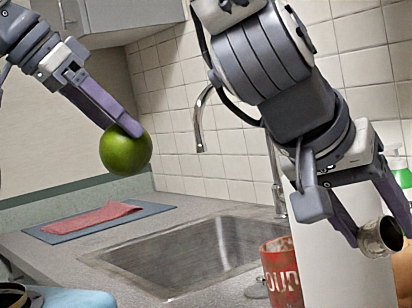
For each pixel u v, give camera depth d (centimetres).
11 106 209.9
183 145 206.6
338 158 51.0
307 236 69.6
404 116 122.4
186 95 197.3
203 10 44.1
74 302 41.9
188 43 189.1
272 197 168.3
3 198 207.9
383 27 122.0
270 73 44.9
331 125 49.1
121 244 155.6
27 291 46.1
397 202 56.3
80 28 171.1
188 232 164.3
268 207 166.2
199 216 173.1
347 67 133.1
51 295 44.5
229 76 44.9
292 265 91.3
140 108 230.1
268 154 165.5
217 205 183.9
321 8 135.9
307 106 48.5
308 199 46.2
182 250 162.9
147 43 213.3
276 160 151.3
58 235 179.8
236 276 114.1
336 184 54.4
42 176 215.4
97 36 180.2
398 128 124.4
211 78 47.8
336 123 49.2
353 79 132.3
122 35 191.4
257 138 168.3
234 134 177.9
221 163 187.7
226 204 182.9
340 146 50.6
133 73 228.7
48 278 137.9
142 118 230.5
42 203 215.2
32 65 74.0
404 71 119.9
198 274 164.8
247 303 99.3
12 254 171.9
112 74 230.3
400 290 88.1
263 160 168.2
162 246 160.0
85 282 128.1
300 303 92.1
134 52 224.1
